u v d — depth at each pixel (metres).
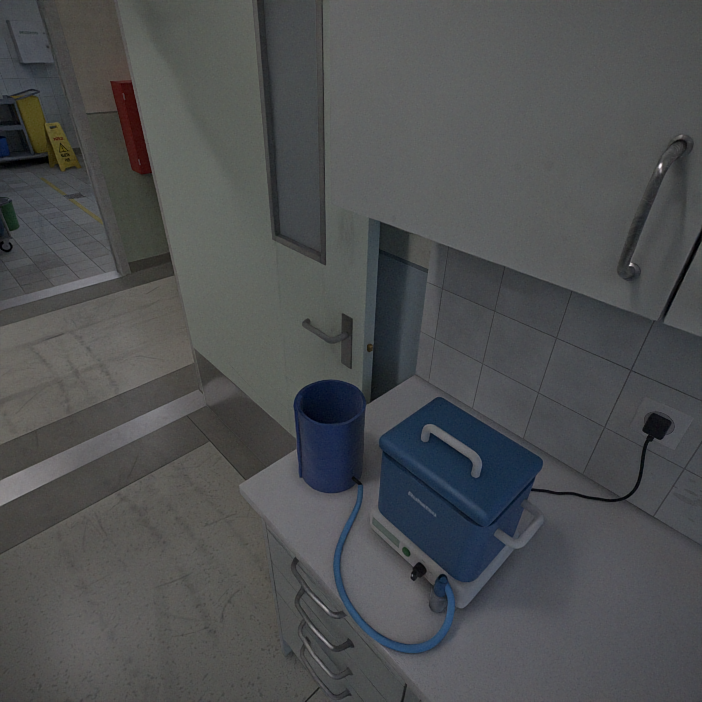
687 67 0.403
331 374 1.412
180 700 1.415
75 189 5.916
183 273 2.013
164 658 1.508
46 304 3.430
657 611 0.791
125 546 1.833
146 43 1.475
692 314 0.473
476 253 0.638
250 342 1.767
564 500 0.978
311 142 1.101
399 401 1.233
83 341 3.033
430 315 1.197
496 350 1.082
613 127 0.462
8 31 6.398
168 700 1.414
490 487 0.679
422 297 1.203
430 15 0.557
